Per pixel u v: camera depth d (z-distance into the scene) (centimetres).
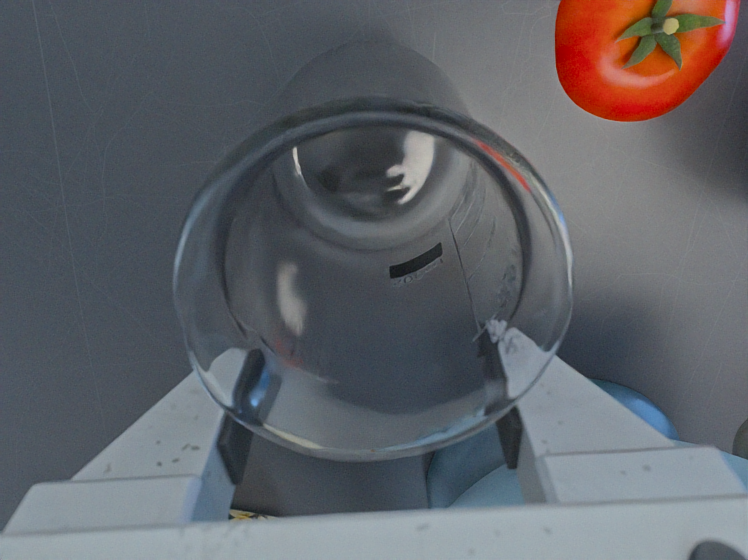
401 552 5.7
